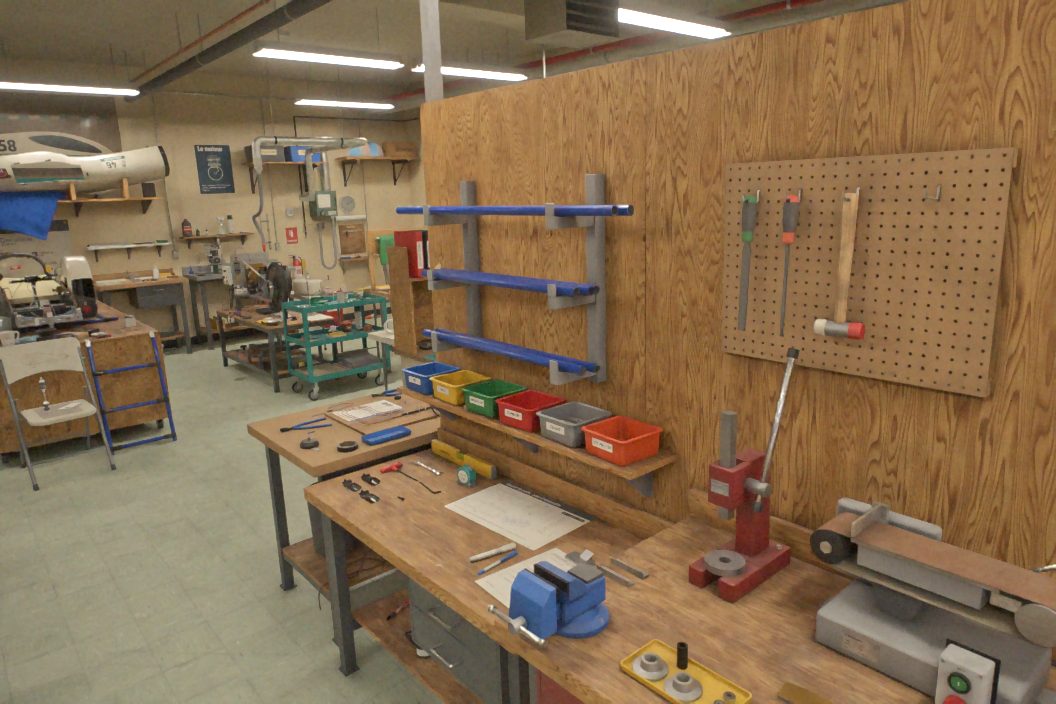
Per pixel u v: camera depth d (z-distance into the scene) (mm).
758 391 1721
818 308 1541
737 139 1649
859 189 1431
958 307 1352
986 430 1350
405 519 2245
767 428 1719
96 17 5837
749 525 1602
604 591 1476
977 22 1251
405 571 2000
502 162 2314
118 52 7217
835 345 1526
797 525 1684
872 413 1514
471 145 2426
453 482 2518
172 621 3018
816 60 1478
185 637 2904
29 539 3806
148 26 6194
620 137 1917
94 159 7292
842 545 1341
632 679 1293
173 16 5888
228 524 3902
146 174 7699
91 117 7789
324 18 6124
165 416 5458
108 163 7380
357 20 6233
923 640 1267
